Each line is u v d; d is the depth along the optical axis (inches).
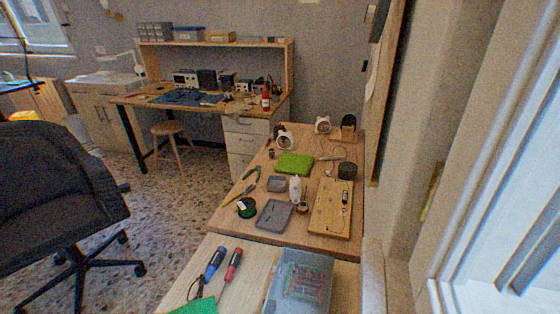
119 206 49.98
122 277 60.38
